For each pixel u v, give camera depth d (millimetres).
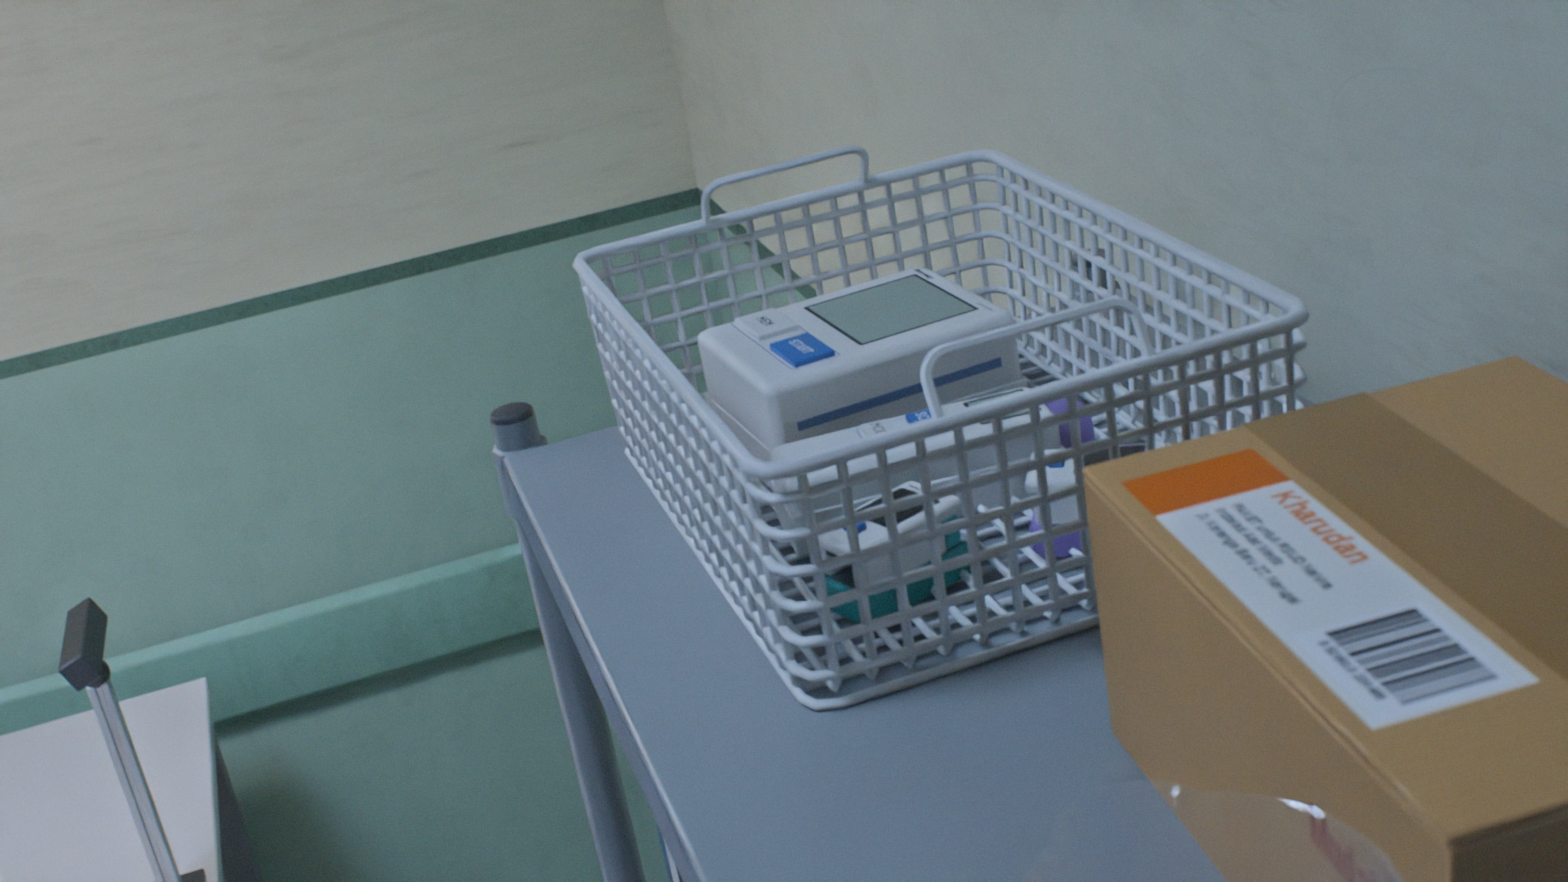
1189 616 602
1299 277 996
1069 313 748
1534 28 761
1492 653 527
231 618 2394
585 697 1133
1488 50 793
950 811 691
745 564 805
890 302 990
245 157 2212
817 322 983
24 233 2167
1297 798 549
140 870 1936
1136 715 683
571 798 2627
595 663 841
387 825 2556
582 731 1140
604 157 2339
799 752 743
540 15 2258
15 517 2271
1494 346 845
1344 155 922
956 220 1489
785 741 752
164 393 2275
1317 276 978
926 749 730
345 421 2353
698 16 2138
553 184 2331
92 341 2229
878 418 940
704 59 2166
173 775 2098
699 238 2410
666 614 864
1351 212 930
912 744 735
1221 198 1056
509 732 2564
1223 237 1066
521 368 2397
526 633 2507
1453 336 874
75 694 2344
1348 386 978
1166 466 665
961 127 1422
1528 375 684
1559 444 632
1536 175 785
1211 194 1066
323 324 2304
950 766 717
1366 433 662
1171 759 656
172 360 2264
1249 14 973
